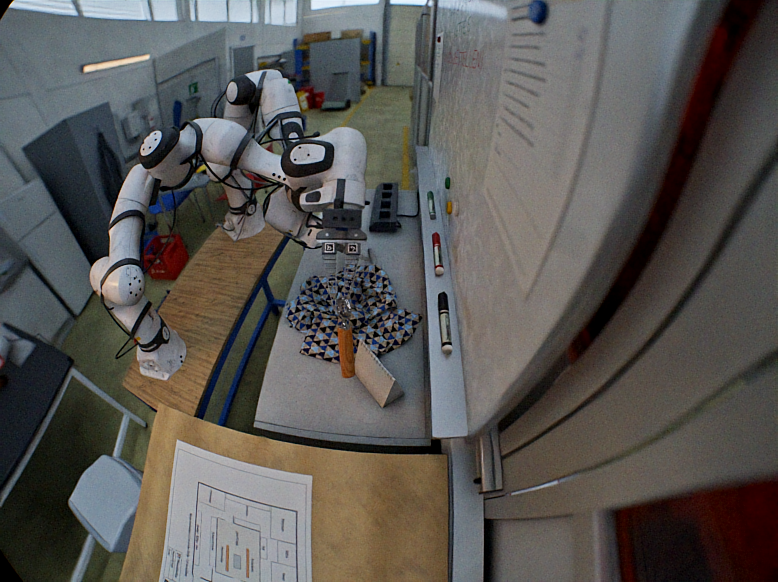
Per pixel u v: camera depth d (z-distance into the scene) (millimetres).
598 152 135
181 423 398
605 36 85
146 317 522
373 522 334
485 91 354
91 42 1006
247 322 1780
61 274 1257
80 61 997
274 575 229
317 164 515
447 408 445
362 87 7365
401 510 352
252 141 564
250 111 738
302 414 647
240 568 222
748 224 52
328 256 1050
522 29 186
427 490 378
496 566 273
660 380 114
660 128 73
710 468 53
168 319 763
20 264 802
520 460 299
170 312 785
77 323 1477
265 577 222
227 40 2281
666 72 55
